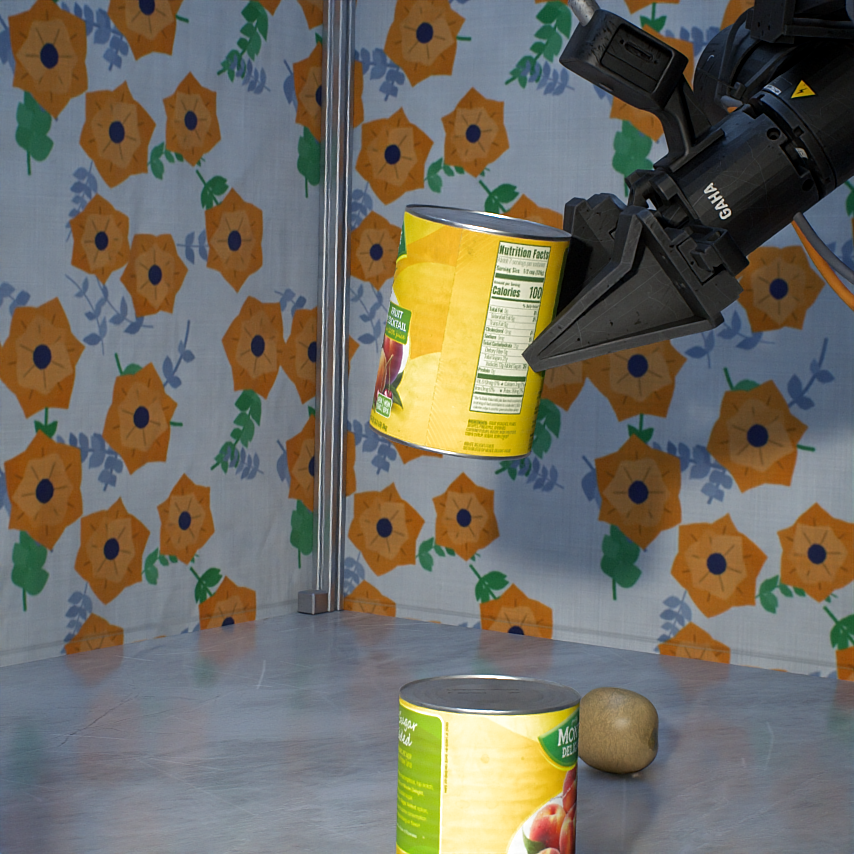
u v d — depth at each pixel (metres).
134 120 1.483
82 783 1.084
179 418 1.541
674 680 1.413
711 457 1.484
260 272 1.608
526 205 1.569
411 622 1.634
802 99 0.903
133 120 1.482
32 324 1.412
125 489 1.497
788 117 0.902
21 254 1.400
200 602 1.572
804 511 1.442
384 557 1.663
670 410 1.502
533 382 0.900
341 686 1.365
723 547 1.481
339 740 1.201
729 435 1.474
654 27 1.497
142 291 1.500
